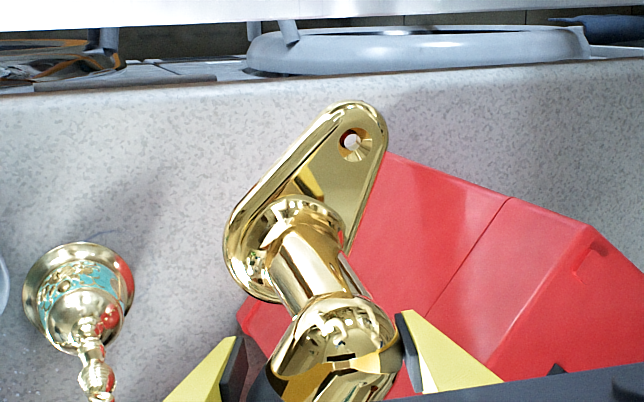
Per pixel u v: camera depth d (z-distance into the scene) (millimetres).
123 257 399
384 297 330
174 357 425
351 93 431
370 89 435
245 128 409
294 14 406
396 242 348
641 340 288
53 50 646
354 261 367
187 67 1005
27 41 887
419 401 64
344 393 150
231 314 433
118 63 733
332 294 162
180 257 412
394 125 447
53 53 638
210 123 401
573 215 522
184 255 413
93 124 376
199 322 426
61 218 381
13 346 387
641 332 287
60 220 381
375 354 151
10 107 361
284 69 808
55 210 379
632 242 552
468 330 277
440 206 337
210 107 399
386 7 427
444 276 307
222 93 402
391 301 325
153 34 1243
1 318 381
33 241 378
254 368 448
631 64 516
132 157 388
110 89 395
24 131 364
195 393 140
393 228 357
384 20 1407
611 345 282
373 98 437
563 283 264
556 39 784
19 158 366
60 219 381
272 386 156
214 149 405
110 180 386
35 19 355
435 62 732
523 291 267
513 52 747
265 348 386
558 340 270
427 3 437
